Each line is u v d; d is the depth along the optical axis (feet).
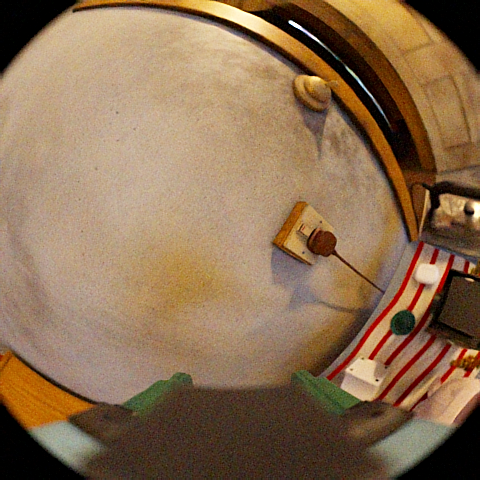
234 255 0.805
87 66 0.265
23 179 0.317
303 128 0.759
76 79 0.275
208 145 0.649
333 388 0.167
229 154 0.686
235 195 0.740
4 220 0.275
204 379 0.976
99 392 0.708
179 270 0.738
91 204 0.539
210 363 0.941
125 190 0.584
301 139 0.771
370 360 0.685
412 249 0.838
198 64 0.503
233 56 0.531
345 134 0.857
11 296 0.329
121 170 0.556
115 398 0.775
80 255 0.560
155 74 0.459
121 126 0.498
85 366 0.637
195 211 0.702
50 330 0.508
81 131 0.423
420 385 0.272
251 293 0.888
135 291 0.689
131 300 0.690
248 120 0.668
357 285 1.253
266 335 1.018
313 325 1.167
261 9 1.363
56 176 0.428
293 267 0.937
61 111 0.321
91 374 0.662
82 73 0.275
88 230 0.556
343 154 0.883
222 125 0.642
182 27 0.354
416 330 0.547
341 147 0.867
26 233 0.391
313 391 0.178
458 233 0.469
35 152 0.319
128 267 0.657
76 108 0.362
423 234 0.800
